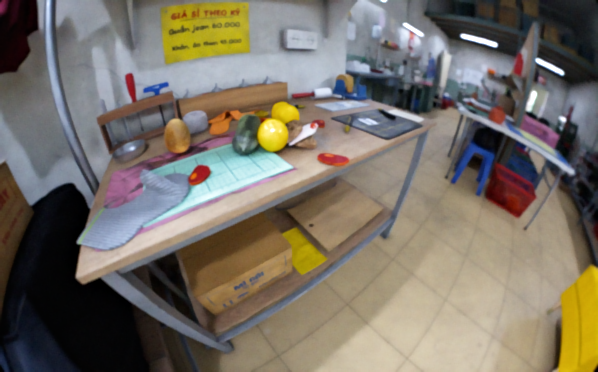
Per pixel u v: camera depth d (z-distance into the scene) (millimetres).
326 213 1000
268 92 727
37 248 136
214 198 283
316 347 644
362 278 920
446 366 464
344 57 967
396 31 2969
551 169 2071
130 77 399
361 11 2289
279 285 708
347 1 627
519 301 570
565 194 1366
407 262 976
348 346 639
